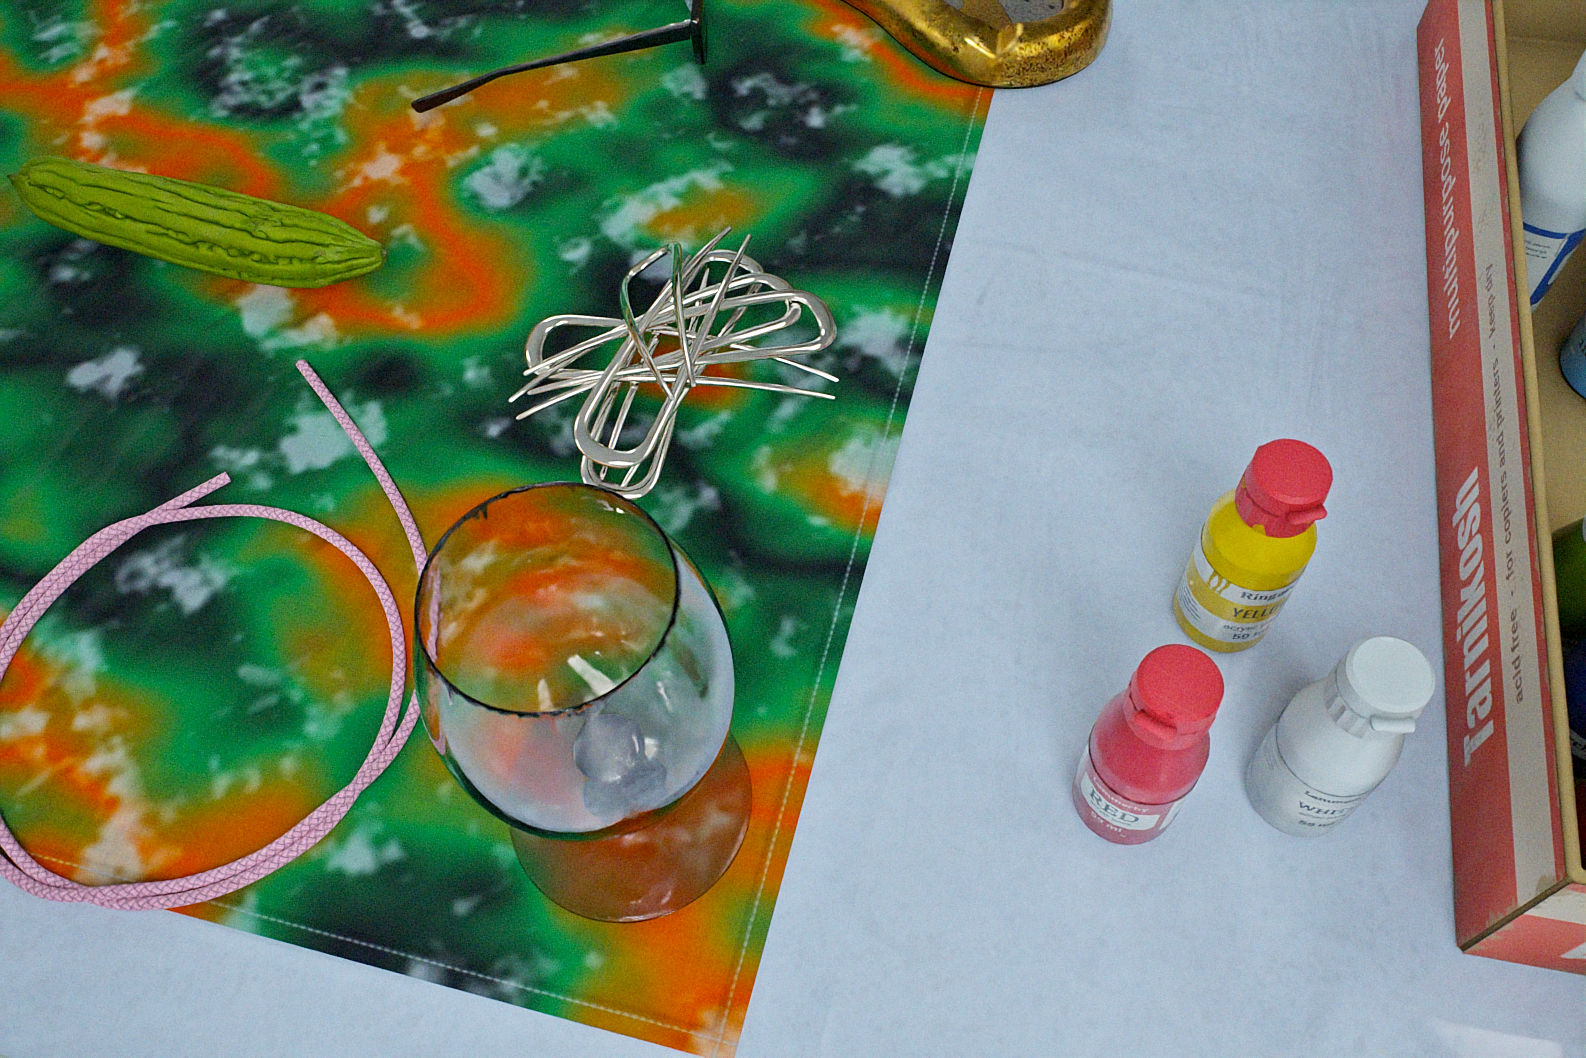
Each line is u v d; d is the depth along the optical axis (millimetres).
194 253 587
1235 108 642
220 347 590
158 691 508
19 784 491
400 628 513
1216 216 609
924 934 454
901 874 464
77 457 563
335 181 638
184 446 564
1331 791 424
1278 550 440
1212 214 609
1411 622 505
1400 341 570
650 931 456
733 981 447
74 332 597
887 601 517
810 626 511
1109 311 584
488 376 576
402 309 597
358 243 562
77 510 550
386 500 547
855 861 467
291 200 632
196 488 547
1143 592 515
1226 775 478
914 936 453
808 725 491
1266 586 453
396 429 564
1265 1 679
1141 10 679
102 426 571
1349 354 567
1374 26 667
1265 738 452
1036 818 472
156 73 680
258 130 657
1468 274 531
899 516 536
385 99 664
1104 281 592
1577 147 492
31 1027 448
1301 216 607
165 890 465
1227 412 555
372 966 454
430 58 678
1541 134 505
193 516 542
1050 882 461
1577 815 401
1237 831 467
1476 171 540
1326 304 581
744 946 452
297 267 569
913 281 594
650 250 609
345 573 530
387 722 493
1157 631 507
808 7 687
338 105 663
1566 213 505
